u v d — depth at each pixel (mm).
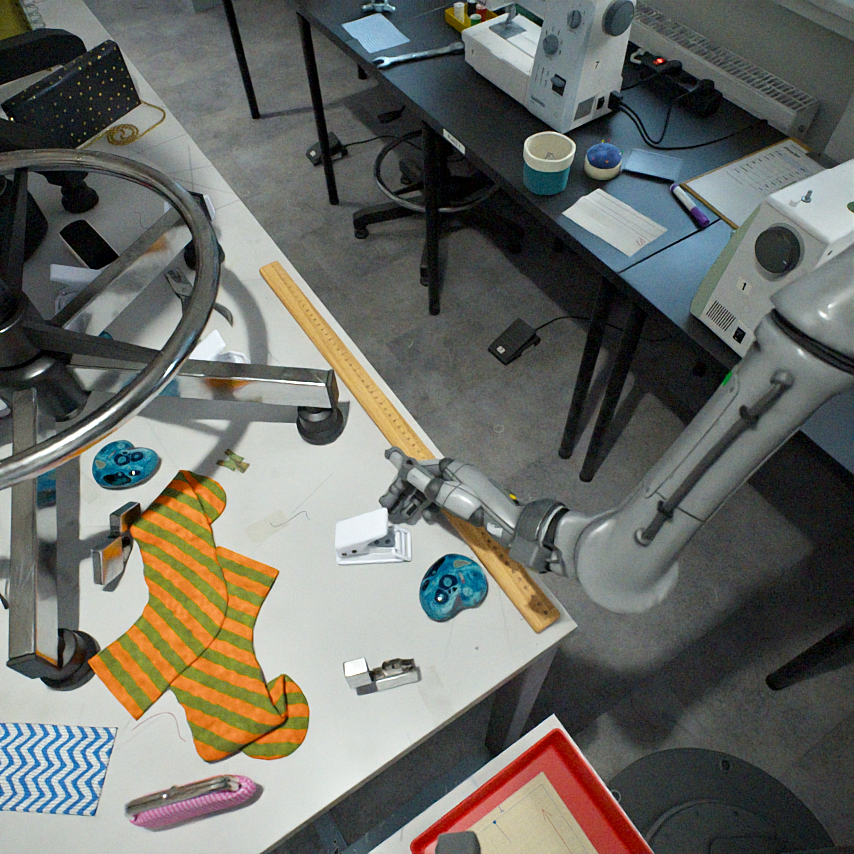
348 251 2431
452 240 2449
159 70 3143
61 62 1158
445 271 2362
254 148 2788
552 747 836
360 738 610
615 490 1869
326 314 899
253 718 595
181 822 577
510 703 880
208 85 3061
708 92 1537
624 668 1606
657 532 510
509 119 1582
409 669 608
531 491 1874
